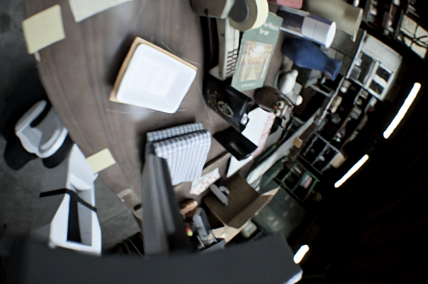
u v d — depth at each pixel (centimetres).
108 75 20.6
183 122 39.2
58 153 26.7
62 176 25.1
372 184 220.0
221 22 20.4
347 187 353.8
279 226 270.5
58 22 10.4
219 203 83.4
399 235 68.6
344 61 212.6
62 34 11.9
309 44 38.3
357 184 299.4
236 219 74.6
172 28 22.5
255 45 33.5
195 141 35.7
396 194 168.2
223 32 21.7
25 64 37.3
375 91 206.0
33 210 73.8
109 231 174.0
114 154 30.4
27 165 60.6
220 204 83.0
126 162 34.1
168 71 25.2
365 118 242.7
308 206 354.8
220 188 79.2
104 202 137.6
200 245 226.7
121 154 31.8
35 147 41.1
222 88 31.3
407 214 113.7
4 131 32.9
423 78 103.3
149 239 5.8
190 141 34.7
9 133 35.0
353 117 268.3
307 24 29.2
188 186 63.9
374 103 212.9
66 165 26.9
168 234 5.0
